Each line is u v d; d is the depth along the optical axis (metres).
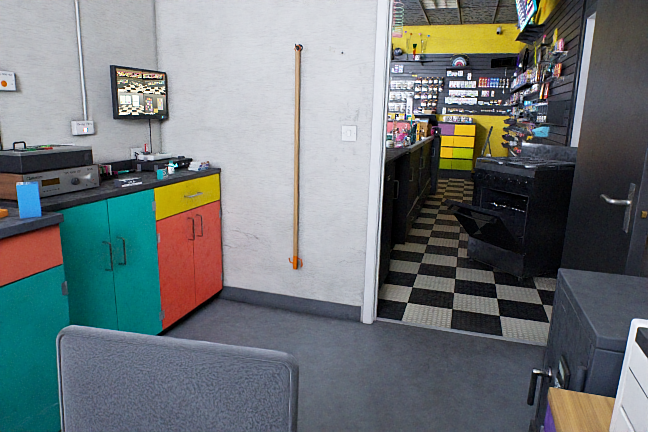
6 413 1.432
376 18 2.400
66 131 2.248
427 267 3.813
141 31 2.689
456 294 3.251
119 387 0.736
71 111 2.266
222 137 2.826
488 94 8.962
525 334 2.671
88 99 2.361
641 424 0.640
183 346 0.718
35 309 1.507
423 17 8.446
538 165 3.326
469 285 3.429
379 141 2.520
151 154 2.698
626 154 1.449
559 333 1.218
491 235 3.629
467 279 3.554
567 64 4.069
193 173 2.601
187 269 2.615
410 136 4.909
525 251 3.462
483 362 2.357
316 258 2.799
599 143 1.810
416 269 3.757
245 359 0.701
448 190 7.734
